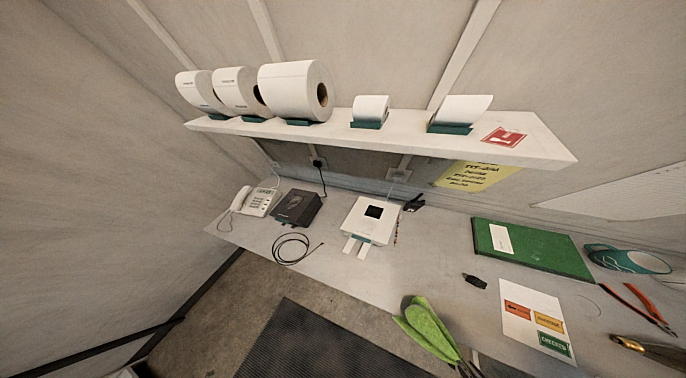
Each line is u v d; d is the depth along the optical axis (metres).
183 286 0.916
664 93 0.181
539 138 0.182
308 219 0.579
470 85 0.233
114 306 0.664
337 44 0.239
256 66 0.317
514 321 0.369
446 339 0.270
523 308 0.383
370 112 0.225
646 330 0.341
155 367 0.841
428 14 0.184
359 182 0.652
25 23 0.338
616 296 0.379
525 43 0.180
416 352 0.792
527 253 0.458
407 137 0.214
